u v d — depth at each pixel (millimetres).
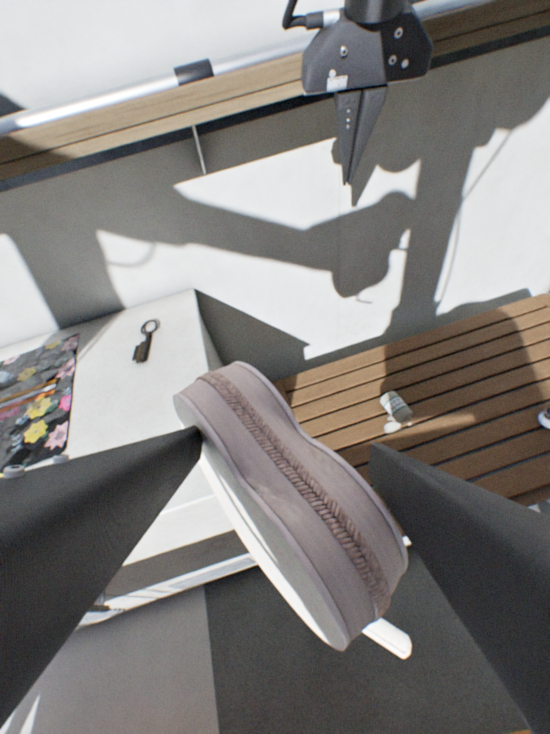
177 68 393
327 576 77
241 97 358
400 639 137
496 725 686
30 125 391
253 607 893
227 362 905
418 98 540
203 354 549
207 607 911
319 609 84
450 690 730
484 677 734
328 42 265
